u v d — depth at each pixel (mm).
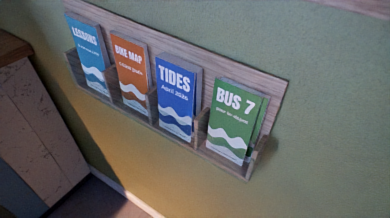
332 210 570
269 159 581
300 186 580
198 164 786
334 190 528
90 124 1103
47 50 876
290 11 359
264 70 441
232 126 539
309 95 423
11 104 979
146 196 1306
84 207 1454
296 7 352
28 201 1250
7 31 958
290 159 543
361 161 449
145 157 992
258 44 417
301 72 406
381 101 368
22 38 925
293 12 358
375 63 342
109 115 933
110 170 1378
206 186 850
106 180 1501
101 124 1032
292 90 435
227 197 814
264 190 671
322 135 459
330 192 538
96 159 1394
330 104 413
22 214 1257
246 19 402
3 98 947
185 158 810
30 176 1193
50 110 1126
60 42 791
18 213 1234
